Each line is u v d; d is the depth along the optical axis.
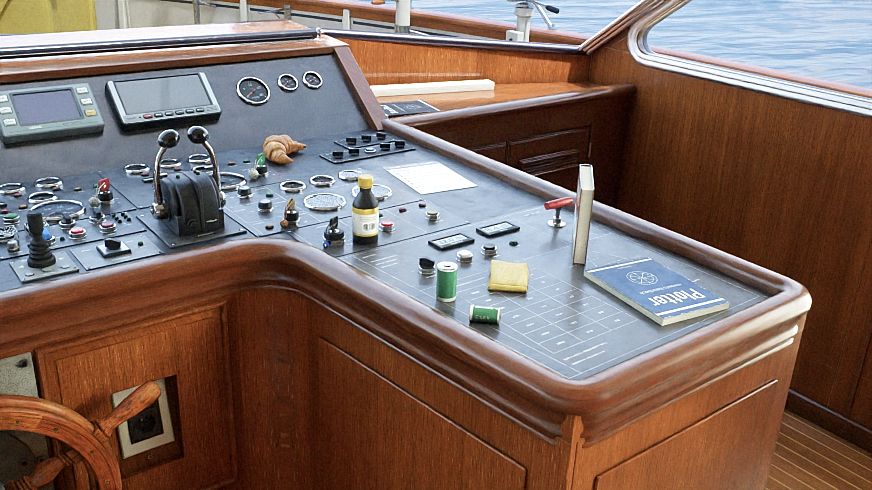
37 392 1.371
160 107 2.060
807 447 2.579
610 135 3.034
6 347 1.316
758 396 1.430
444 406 1.315
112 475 1.366
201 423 1.587
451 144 2.156
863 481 2.437
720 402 1.362
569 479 1.156
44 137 1.904
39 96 1.932
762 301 1.385
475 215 1.764
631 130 3.062
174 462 1.579
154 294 1.440
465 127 2.585
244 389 1.631
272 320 1.592
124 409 1.359
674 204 2.976
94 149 1.951
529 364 1.165
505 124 2.691
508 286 1.423
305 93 2.320
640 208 3.105
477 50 2.989
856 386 2.565
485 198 1.864
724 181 2.791
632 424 1.203
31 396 1.366
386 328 1.368
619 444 1.208
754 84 2.628
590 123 2.945
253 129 2.180
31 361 1.347
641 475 1.267
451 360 1.261
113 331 1.412
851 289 2.516
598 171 3.060
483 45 2.976
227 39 2.313
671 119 2.910
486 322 1.314
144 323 1.443
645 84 2.968
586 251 1.529
